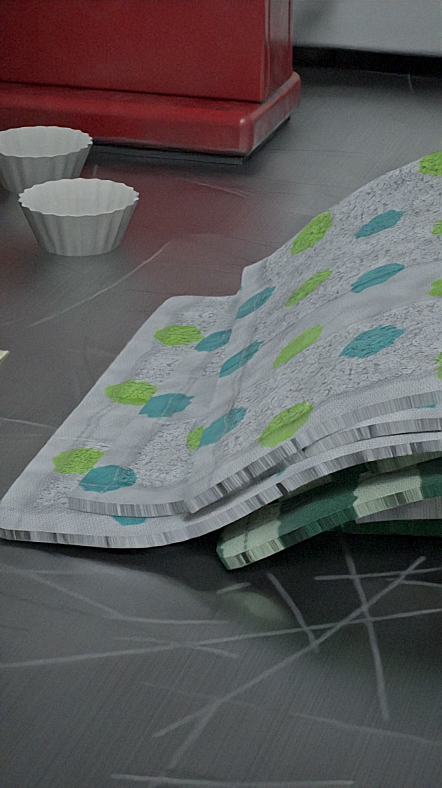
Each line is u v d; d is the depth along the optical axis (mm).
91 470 489
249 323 553
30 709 404
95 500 472
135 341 583
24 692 410
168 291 647
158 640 431
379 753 388
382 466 444
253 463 446
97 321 620
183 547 473
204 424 504
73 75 814
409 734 395
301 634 433
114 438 516
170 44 794
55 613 442
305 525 450
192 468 468
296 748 390
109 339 605
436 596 449
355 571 461
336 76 937
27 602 447
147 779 380
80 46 808
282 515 459
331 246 564
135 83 806
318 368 468
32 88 817
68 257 680
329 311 505
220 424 484
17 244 694
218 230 709
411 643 429
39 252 685
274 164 791
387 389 439
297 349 493
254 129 782
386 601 447
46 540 471
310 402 453
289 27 820
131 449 500
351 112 872
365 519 468
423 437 432
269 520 461
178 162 794
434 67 956
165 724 398
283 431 449
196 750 389
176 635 433
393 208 561
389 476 450
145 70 802
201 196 749
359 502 446
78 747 390
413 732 395
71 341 603
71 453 507
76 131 775
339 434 440
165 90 803
